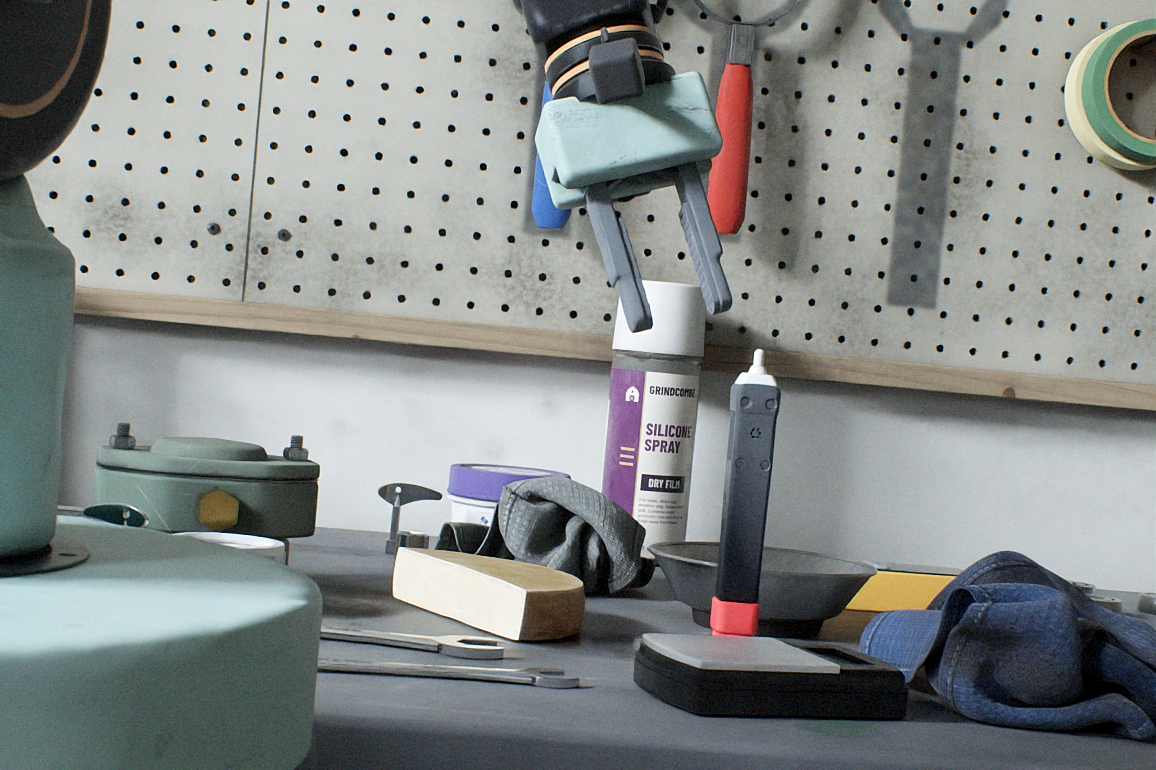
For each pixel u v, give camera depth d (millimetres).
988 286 1539
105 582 588
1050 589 944
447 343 1492
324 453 1517
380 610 1111
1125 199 1548
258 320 1476
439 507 1528
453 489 1411
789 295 1523
